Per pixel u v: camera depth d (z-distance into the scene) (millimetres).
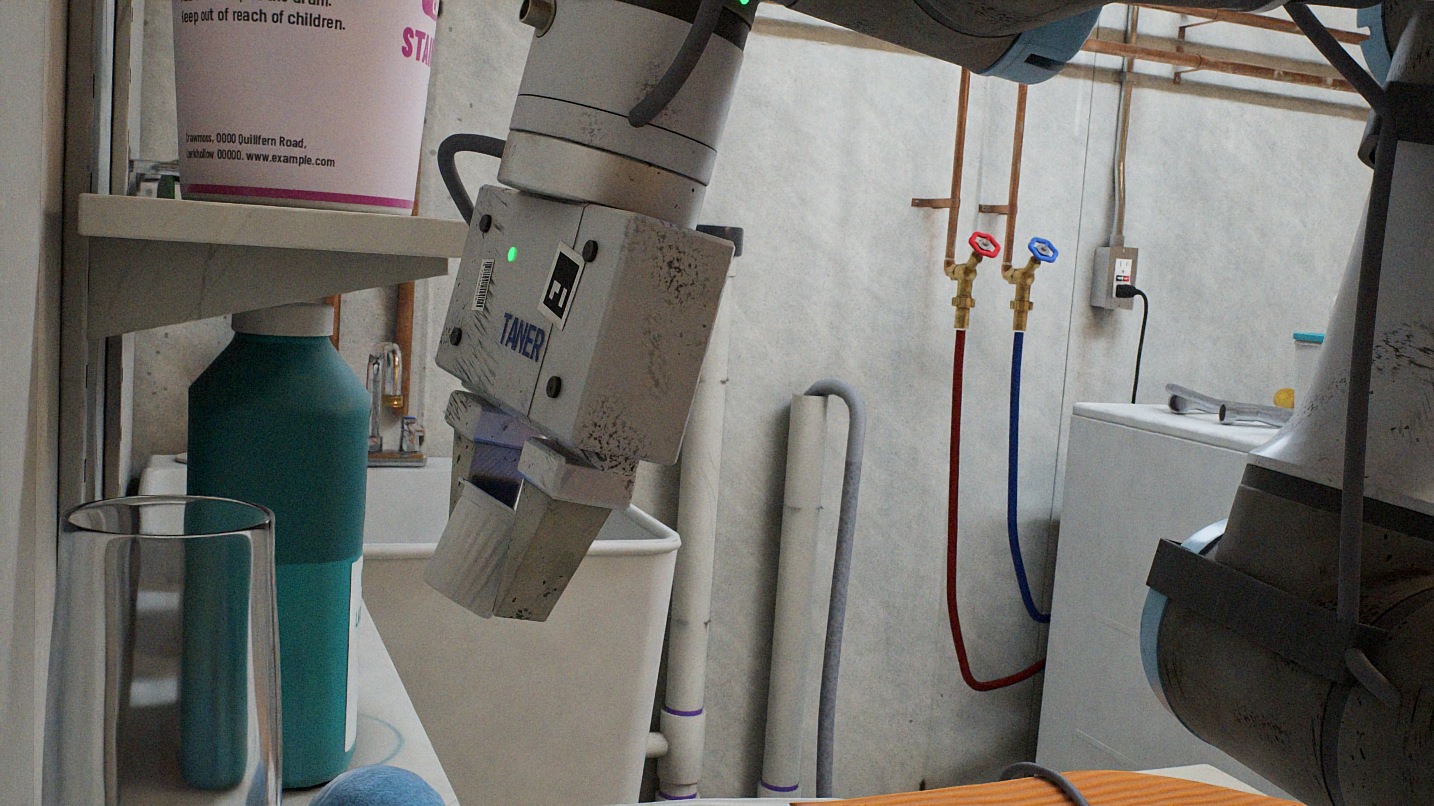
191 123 681
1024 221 2293
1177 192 2404
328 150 675
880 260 2201
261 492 753
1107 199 2350
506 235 422
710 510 2065
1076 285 2349
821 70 2120
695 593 2073
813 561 2146
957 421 2125
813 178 2139
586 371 353
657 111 371
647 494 2102
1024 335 2322
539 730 1482
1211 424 2005
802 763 2267
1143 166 2370
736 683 2202
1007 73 425
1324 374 461
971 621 2356
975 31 385
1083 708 2166
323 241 634
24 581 552
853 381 2211
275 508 756
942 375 2272
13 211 484
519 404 387
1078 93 2301
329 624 779
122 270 693
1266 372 2533
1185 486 1960
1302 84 2406
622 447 360
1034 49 411
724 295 2029
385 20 681
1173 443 1986
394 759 844
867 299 2201
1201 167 2417
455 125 1923
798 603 2141
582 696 1493
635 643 1505
